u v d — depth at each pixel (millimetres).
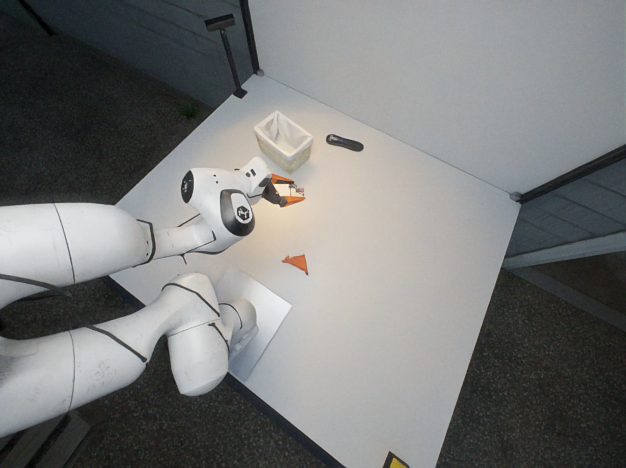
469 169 999
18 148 1921
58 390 263
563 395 1348
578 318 1504
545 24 558
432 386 727
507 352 1425
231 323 544
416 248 890
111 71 2268
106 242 270
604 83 582
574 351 1433
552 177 835
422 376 736
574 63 583
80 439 1149
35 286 236
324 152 1048
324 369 739
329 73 999
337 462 659
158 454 1225
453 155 987
